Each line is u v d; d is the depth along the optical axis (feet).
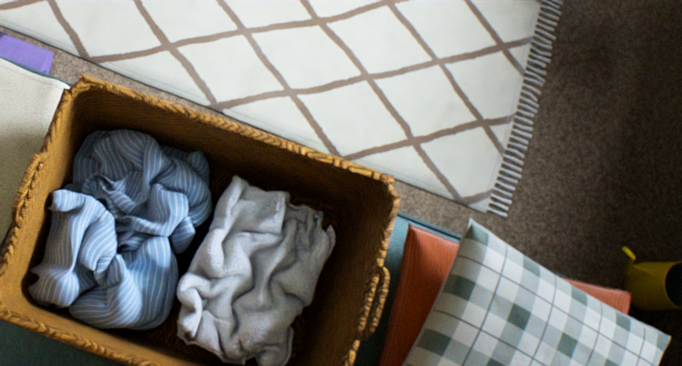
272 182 3.853
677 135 5.313
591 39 5.492
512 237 5.184
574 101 5.390
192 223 3.628
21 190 3.148
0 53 5.187
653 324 5.012
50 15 5.590
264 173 3.755
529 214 5.218
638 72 5.428
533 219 5.210
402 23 5.525
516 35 5.491
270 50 5.500
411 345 3.419
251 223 3.519
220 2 5.585
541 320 3.010
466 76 5.430
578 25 5.519
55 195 3.559
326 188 3.641
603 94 5.397
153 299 3.583
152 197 3.601
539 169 5.287
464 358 3.020
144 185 3.642
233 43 5.516
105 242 3.553
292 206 3.567
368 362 3.710
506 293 3.079
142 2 5.597
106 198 3.685
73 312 3.640
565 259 5.140
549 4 5.550
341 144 5.343
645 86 5.403
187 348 3.718
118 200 3.640
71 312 3.650
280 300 3.413
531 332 2.991
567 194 5.241
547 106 5.384
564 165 5.288
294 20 5.545
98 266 3.534
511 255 3.179
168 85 5.458
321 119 5.384
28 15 5.594
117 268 3.502
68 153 3.740
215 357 3.705
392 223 3.201
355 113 5.388
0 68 4.063
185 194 3.643
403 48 5.485
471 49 5.474
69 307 3.656
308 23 5.538
